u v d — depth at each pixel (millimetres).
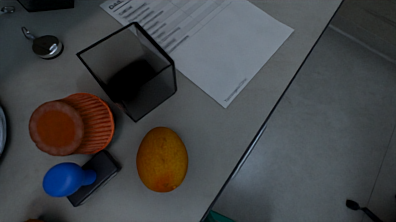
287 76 277
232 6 317
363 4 1303
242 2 322
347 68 1401
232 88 263
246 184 1070
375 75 1395
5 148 218
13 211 197
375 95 1334
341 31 1518
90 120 171
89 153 203
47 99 242
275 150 1149
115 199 207
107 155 207
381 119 1270
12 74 251
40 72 254
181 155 178
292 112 1246
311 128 1215
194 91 259
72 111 160
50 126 161
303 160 1139
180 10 307
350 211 1055
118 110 243
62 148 163
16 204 199
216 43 288
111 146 226
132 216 202
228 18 307
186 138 236
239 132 243
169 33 289
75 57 266
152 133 190
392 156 1183
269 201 1046
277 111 1242
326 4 336
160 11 304
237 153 233
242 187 1063
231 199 1038
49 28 280
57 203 202
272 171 1104
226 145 236
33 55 263
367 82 1369
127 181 214
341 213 1048
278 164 1121
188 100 254
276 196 1058
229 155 232
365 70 1405
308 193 1074
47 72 255
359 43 1494
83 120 162
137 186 213
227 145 236
